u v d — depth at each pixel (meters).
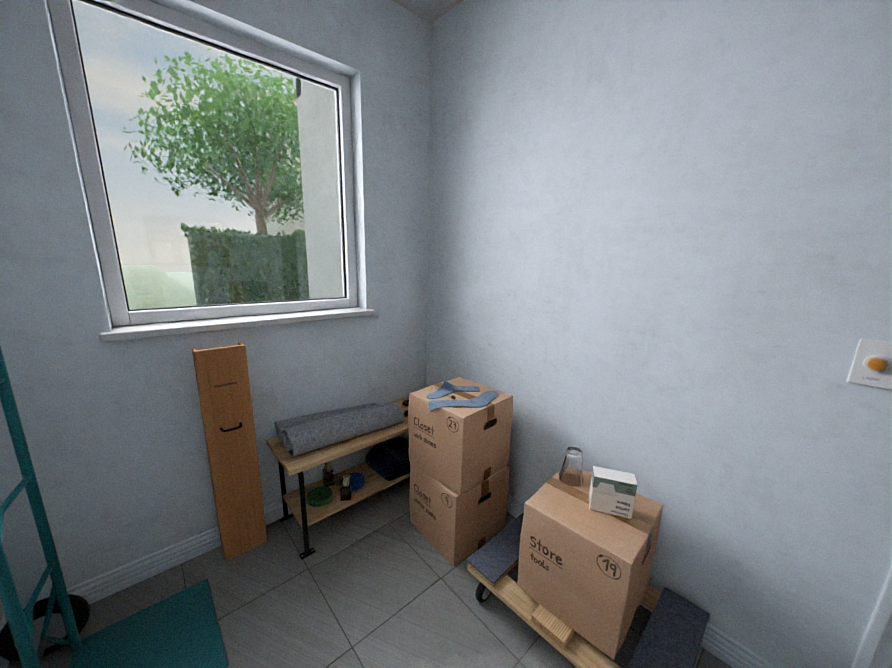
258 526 1.561
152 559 1.412
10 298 1.045
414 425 1.570
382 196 1.798
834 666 0.974
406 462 1.896
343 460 1.945
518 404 1.702
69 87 1.103
